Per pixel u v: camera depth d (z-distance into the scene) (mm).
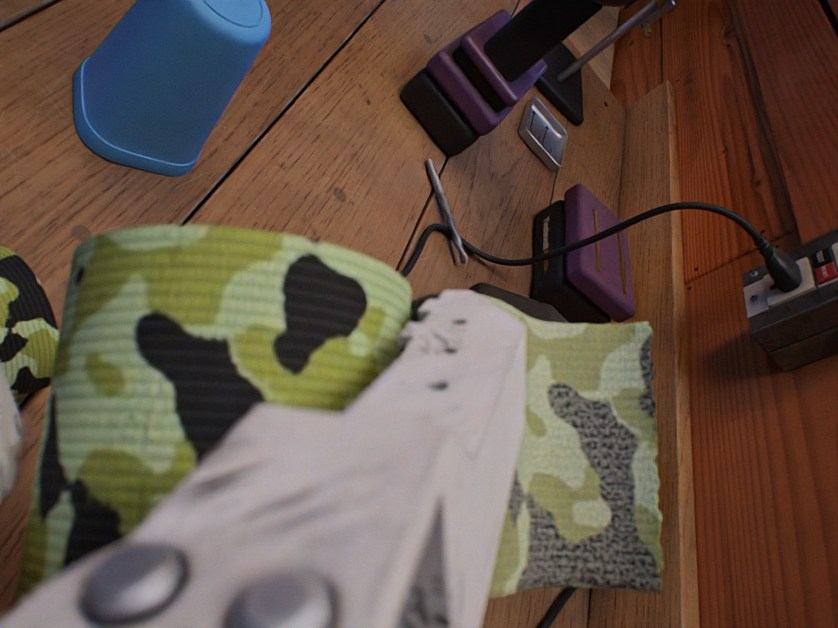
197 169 379
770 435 465
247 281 89
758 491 443
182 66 304
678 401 522
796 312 454
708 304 604
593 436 130
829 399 449
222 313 87
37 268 293
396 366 84
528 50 509
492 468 76
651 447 127
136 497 81
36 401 270
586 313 576
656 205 744
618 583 123
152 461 82
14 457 98
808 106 661
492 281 544
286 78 470
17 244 291
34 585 85
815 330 457
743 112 784
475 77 533
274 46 476
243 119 423
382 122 531
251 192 401
